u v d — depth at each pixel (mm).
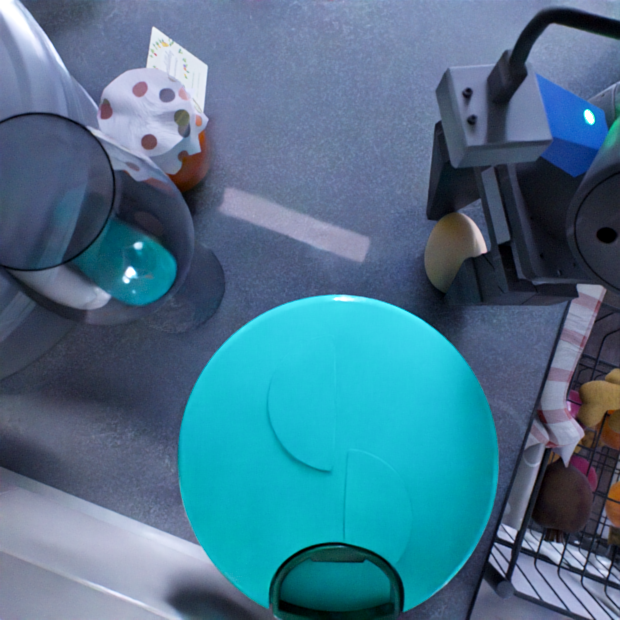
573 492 594
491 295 318
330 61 461
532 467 501
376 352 318
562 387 505
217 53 462
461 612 409
